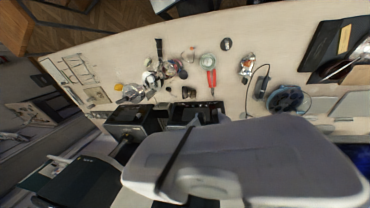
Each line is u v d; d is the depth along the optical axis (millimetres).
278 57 459
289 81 515
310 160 53
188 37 470
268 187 51
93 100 798
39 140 1222
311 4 336
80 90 799
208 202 264
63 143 1463
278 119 86
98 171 406
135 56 562
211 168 61
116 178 474
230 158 75
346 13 330
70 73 706
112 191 448
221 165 73
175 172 78
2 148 1169
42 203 284
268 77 479
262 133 81
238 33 431
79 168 390
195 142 99
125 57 573
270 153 67
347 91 491
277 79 520
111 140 1103
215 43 469
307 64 436
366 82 433
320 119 621
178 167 84
